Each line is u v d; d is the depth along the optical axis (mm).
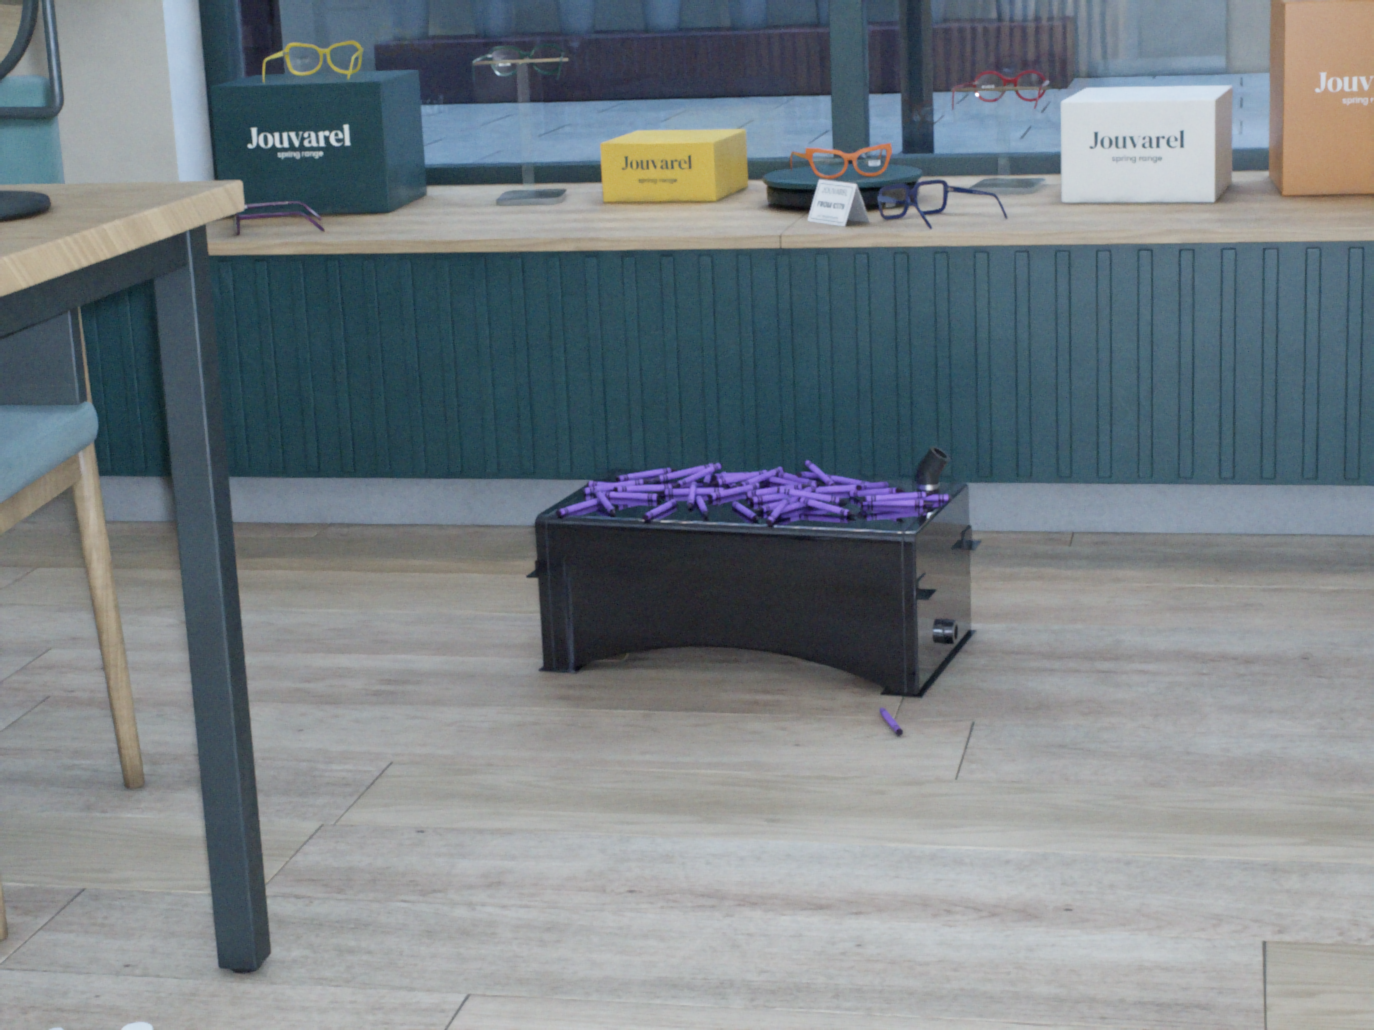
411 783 2893
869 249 3775
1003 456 3810
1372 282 3634
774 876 2577
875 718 3046
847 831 2689
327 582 3755
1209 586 3535
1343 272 3639
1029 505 3856
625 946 2423
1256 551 3700
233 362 4029
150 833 2773
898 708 3081
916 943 2401
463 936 2463
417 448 3999
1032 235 3700
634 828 2725
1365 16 3867
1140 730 2962
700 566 3184
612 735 3025
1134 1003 2254
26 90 2689
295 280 3972
